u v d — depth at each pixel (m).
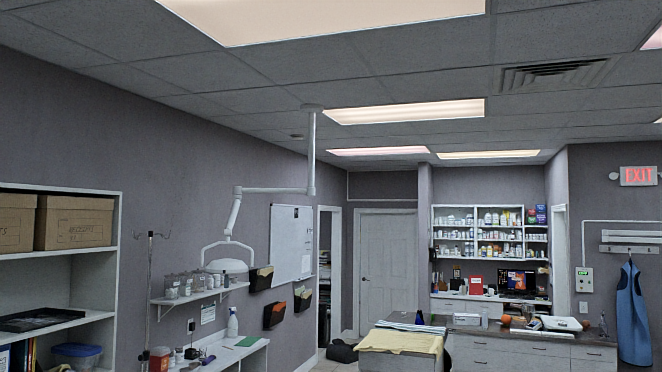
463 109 3.259
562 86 2.664
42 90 2.316
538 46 2.056
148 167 3.043
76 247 2.130
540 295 6.128
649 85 2.628
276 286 4.901
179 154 3.356
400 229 7.264
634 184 4.392
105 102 2.702
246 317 4.276
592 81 2.569
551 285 5.836
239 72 2.477
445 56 2.198
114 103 2.768
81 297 2.411
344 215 7.336
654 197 4.369
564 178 4.830
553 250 5.583
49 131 2.351
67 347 2.292
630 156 4.458
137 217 2.941
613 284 4.433
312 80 2.606
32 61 2.267
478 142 4.633
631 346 4.245
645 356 4.210
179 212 3.348
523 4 1.658
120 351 2.793
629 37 1.944
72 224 2.111
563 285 5.502
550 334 4.031
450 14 1.748
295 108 3.280
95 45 2.107
